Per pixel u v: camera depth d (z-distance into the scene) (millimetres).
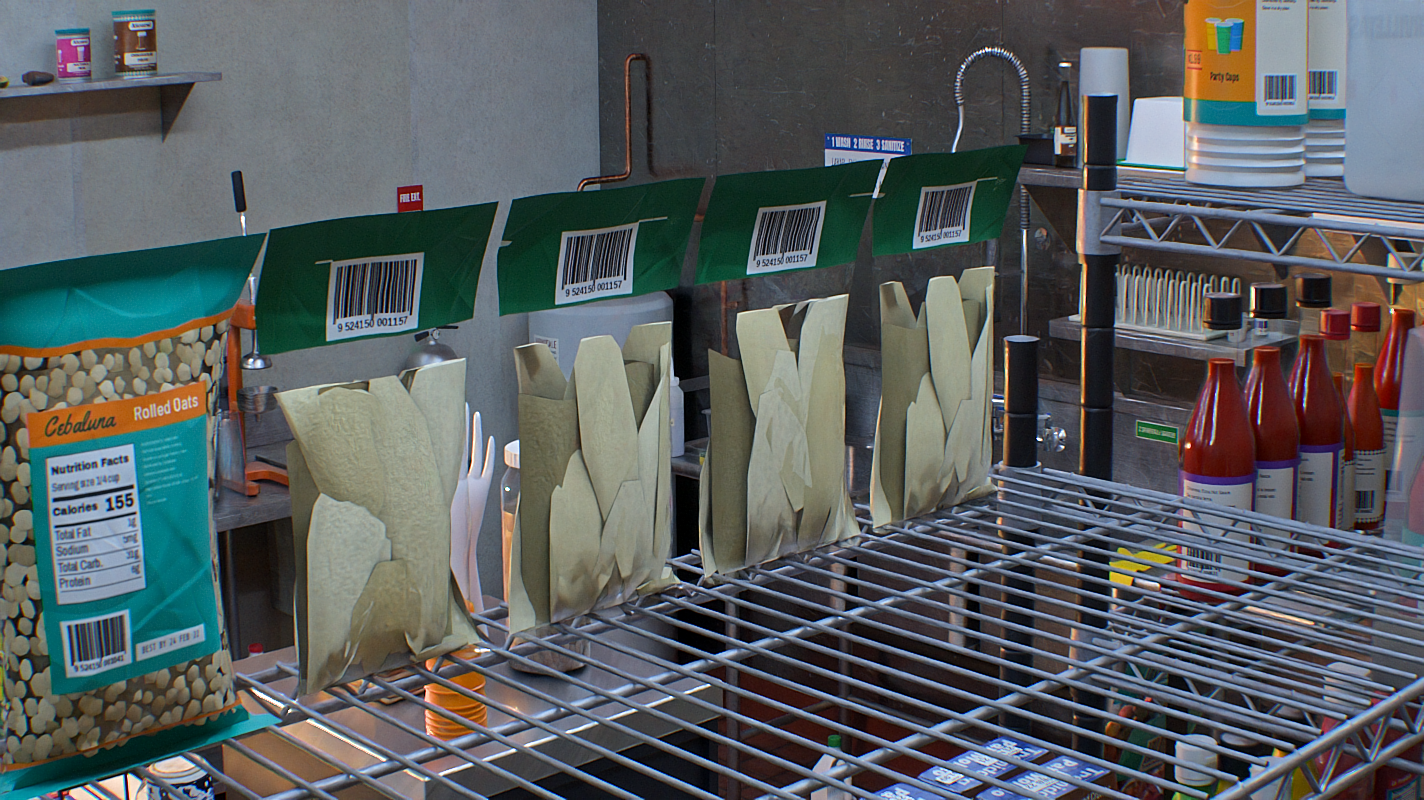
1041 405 5543
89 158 5653
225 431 5805
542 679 2772
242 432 5681
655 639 1078
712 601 6778
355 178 6293
